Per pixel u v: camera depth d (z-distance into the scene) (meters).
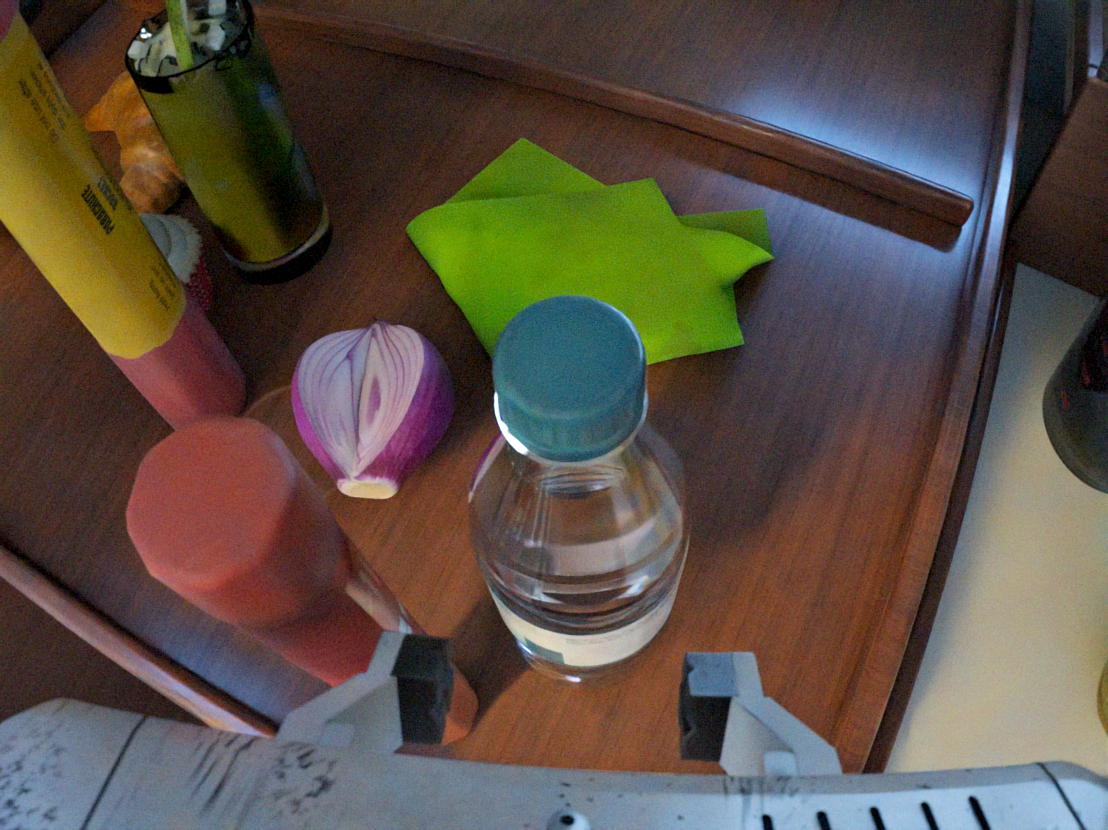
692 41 0.529
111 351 0.340
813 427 0.402
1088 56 0.412
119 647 0.338
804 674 0.350
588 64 0.521
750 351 0.422
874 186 0.456
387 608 0.207
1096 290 0.529
